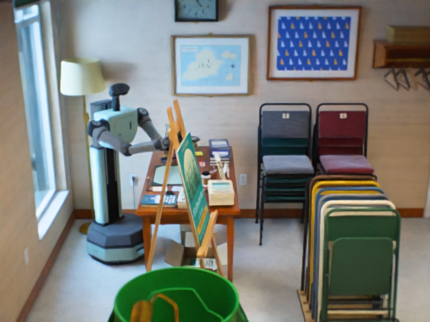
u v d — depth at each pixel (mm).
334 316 3902
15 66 3897
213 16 4960
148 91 5188
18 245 3951
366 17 4986
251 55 5088
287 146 5128
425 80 5060
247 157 5412
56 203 5031
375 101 5241
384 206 3645
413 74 4797
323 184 3819
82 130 5305
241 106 5244
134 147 4169
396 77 4772
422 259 4878
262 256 4927
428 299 4320
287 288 4462
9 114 3779
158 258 4894
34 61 4823
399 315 4132
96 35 5014
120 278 4596
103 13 4951
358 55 5097
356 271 3479
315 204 3734
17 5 3882
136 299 3148
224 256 4456
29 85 4954
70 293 4394
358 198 3760
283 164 4824
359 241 3411
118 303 2959
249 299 4322
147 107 5238
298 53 5076
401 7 4960
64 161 5221
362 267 3470
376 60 5034
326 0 4934
